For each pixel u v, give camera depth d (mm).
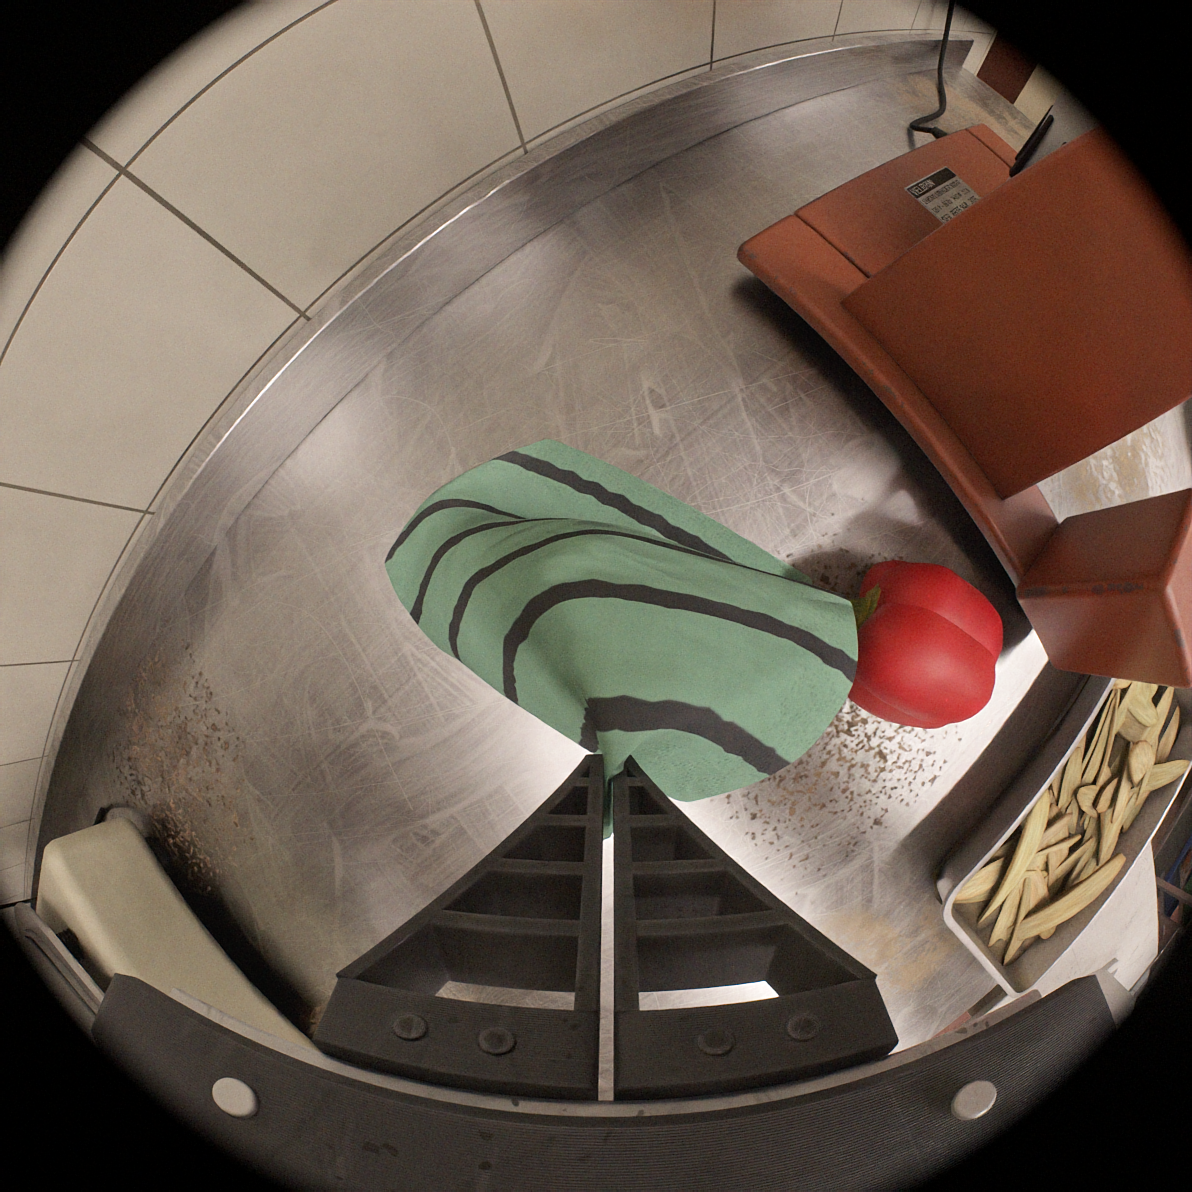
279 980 284
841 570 261
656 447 271
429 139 181
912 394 230
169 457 224
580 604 142
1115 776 217
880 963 247
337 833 281
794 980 61
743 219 271
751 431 267
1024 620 248
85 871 193
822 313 236
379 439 285
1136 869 222
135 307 137
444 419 282
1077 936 188
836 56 217
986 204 108
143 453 204
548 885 79
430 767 276
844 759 256
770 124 271
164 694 297
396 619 281
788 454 265
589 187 265
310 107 121
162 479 230
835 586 261
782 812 259
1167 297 60
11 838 224
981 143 225
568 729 193
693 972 67
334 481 287
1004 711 247
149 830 299
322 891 281
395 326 270
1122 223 59
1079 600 166
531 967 67
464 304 284
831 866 255
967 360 181
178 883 295
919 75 259
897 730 253
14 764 209
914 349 209
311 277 211
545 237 281
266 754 287
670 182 276
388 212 209
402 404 285
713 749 130
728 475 267
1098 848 214
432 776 276
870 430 261
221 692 292
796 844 257
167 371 181
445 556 230
